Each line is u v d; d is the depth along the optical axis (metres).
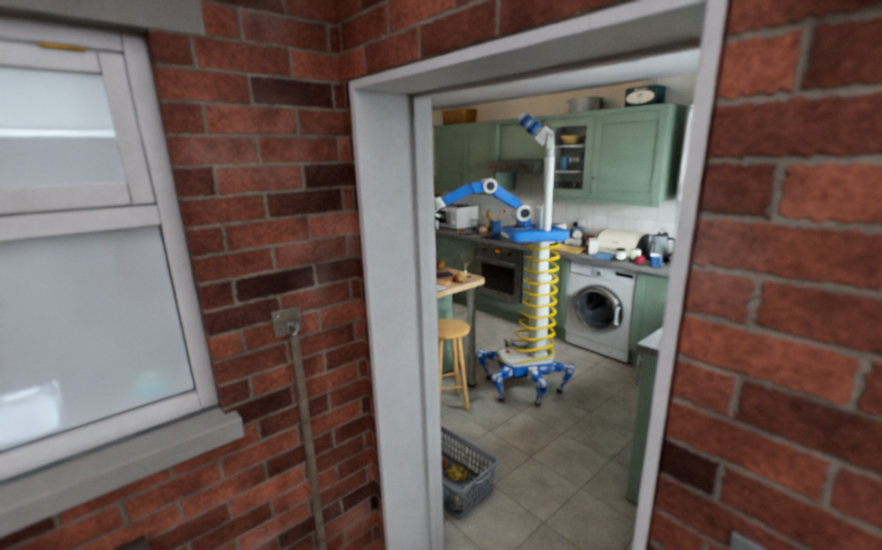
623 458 2.479
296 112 1.129
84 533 1.003
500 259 4.322
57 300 0.945
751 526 0.612
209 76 0.983
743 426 0.592
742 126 0.523
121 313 1.028
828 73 0.457
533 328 3.009
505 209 4.920
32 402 0.952
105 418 1.048
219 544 1.232
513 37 0.740
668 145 3.255
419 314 1.473
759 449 0.583
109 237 0.983
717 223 0.565
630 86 3.621
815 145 0.476
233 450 1.203
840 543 0.536
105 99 0.921
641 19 0.592
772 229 0.521
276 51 1.067
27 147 0.857
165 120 0.957
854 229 0.467
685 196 0.587
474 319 3.127
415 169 1.332
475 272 4.701
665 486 0.700
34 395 0.952
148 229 1.030
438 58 0.886
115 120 0.926
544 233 2.731
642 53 0.772
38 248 0.908
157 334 1.088
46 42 0.835
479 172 4.708
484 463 2.301
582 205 4.182
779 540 0.588
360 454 1.516
